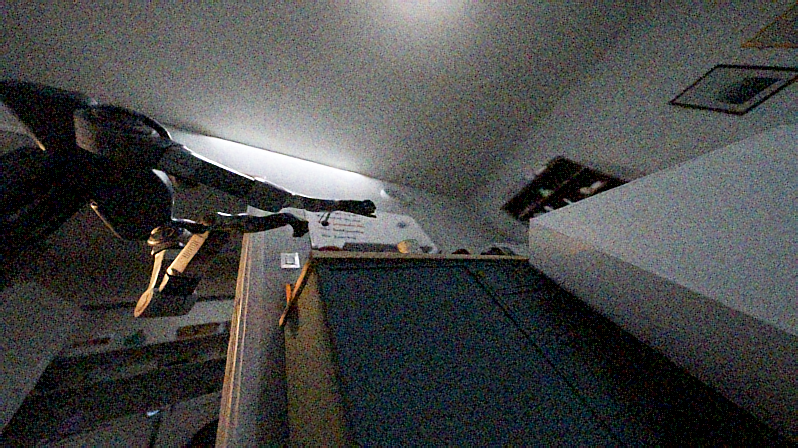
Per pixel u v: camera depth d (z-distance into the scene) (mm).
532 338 555
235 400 520
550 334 605
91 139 421
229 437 469
